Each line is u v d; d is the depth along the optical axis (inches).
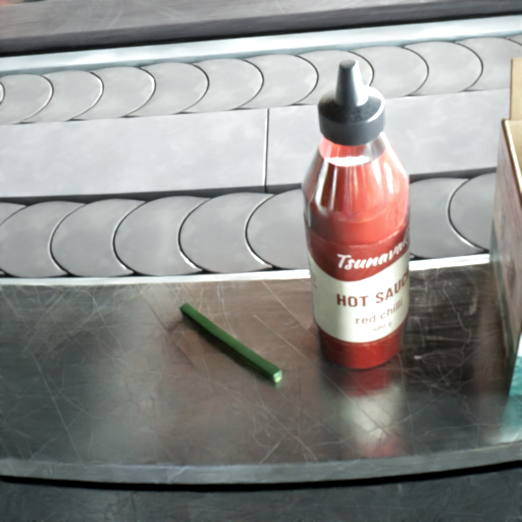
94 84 39.91
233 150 34.21
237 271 28.96
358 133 19.06
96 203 32.98
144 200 33.17
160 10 43.08
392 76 36.90
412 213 29.88
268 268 28.92
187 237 30.72
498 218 23.16
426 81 36.21
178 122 36.28
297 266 28.72
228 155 33.99
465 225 28.90
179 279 28.84
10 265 30.71
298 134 34.41
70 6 44.87
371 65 37.85
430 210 29.84
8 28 43.94
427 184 30.98
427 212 29.78
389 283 21.00
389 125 33.95
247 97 37.29
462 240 28.34
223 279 28.54
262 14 41.29
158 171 33.81
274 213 31.08
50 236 31.77
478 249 27.84
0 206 33.59
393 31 39.52
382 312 21.45
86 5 44.69
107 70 40.73
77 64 41.29
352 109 19.13
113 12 43.64
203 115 36.43
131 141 35.67
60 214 32.73
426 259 28.03
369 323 21.58
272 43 40.24
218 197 32.27
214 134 35.24
